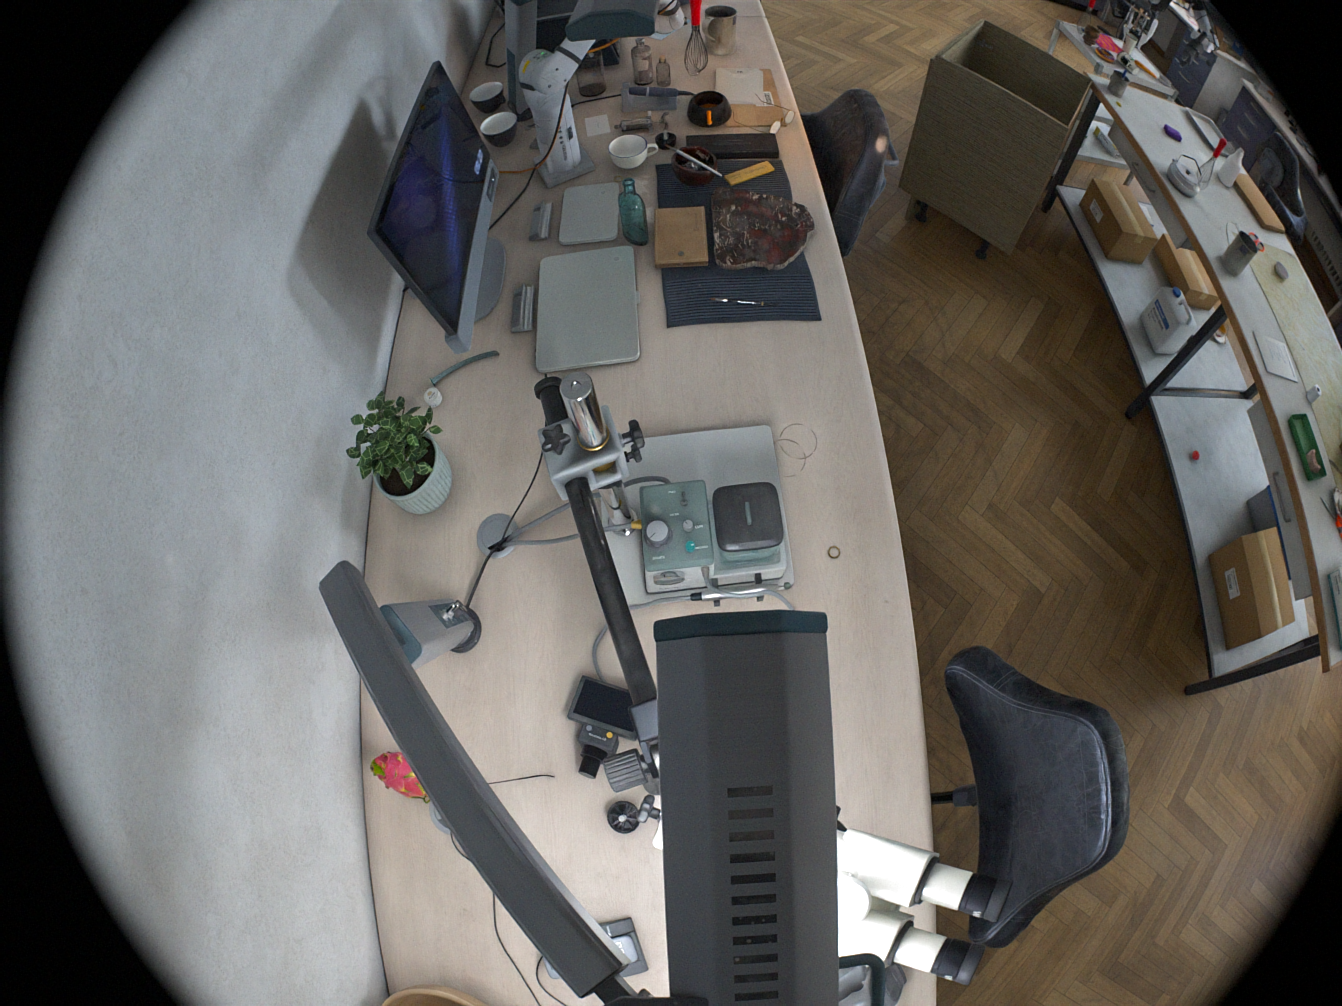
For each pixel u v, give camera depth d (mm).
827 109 1522
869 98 1382
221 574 677
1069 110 2037
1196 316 2211
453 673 1051
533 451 1188
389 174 874
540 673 1052
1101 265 2282
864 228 2572
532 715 1028
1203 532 1867
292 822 737
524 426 1206
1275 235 1604
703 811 403
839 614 1076
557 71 1141
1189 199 1611
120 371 471
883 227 2576
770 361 1242
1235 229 1581
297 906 679
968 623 2006
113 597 455
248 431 758
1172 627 1959
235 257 690
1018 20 3476
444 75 1032
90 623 410
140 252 477
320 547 962
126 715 444
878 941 458
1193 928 1517
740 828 397
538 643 1069
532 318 1287
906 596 1087
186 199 548
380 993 813
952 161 2164
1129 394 2297
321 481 978
